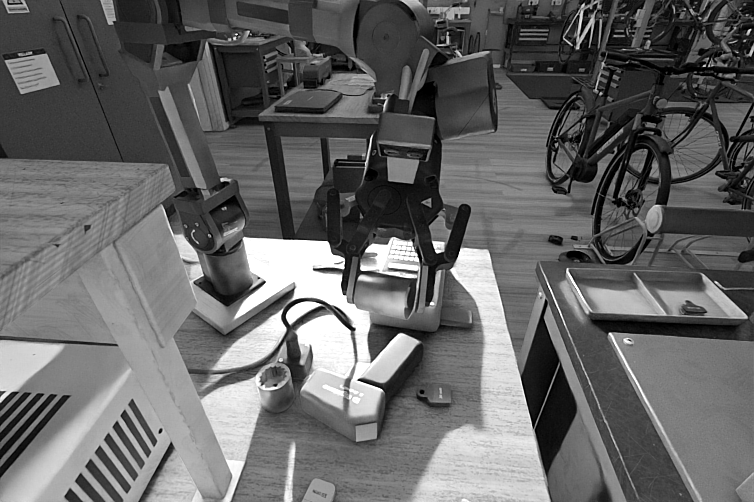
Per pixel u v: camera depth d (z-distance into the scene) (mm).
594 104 2740
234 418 478
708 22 5955
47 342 402
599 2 4433
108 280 238
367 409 440
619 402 495
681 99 5714
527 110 5228
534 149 3939
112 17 2077
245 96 5015
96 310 269
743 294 671
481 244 2463
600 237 2394
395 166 332
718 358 539
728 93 5618
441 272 641
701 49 5752
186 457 355
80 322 278
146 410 397
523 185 3209
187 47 482
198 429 343
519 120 4824
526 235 2553
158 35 410
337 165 2063
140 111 2323
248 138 4258
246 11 385
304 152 3881
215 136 4321
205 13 400
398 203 359
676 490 408
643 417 478
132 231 246
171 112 487
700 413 469
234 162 3659
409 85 341
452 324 601
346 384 468
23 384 359
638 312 628
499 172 3440
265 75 4286
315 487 402
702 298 656
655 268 734
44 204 224
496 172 3440
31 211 216
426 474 422
